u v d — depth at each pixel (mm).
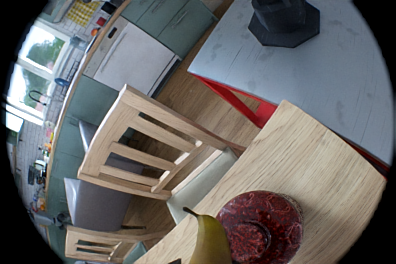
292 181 225
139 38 1378
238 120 1193
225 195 285
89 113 1472
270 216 149
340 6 260
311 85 290
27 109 1459
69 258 1443
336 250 135
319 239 162
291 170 232
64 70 1531
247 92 386
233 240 147
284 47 350
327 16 286
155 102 471
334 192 177
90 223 964
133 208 1603
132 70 1516
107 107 1561
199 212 304
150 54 1527
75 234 556
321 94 273
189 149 631
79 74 1212
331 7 279
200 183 681
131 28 1282
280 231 136
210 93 1429
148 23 1338
